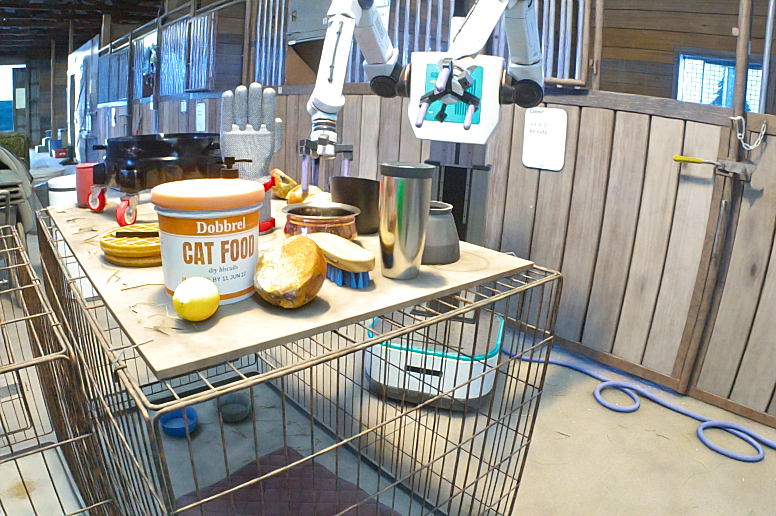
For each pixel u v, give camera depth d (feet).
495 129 5.415
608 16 16.255
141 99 20.128
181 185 2.216
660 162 5.977
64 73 42.621
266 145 3.218
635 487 4.563
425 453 5.187
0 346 6.389
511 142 7.658
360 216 3.416
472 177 5.987
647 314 6.477
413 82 5.318
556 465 4.993
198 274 2.047
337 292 2.371
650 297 6.409
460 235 6.230
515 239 7.904
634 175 6.282
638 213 6.380
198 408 5.580
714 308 5.885
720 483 4.464
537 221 7.550
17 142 23.138
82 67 28.949
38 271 9.751
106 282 2.294
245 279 2.181
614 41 16.363
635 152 6.204
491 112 5.160
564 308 7.449
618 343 6.872
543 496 4.523
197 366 1.660
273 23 21.332
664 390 6.501
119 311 1.977
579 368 7.036
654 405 6.121
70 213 3.783
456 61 3.823
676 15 14.369
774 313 5.258
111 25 25.715
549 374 6.972
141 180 3.339
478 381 5.699
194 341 1.782
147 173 3.364
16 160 8.392
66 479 4.041
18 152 23.316
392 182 2.424
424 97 3.819
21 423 4.781
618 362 6.893
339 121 10.732
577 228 7.068
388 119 9.694
